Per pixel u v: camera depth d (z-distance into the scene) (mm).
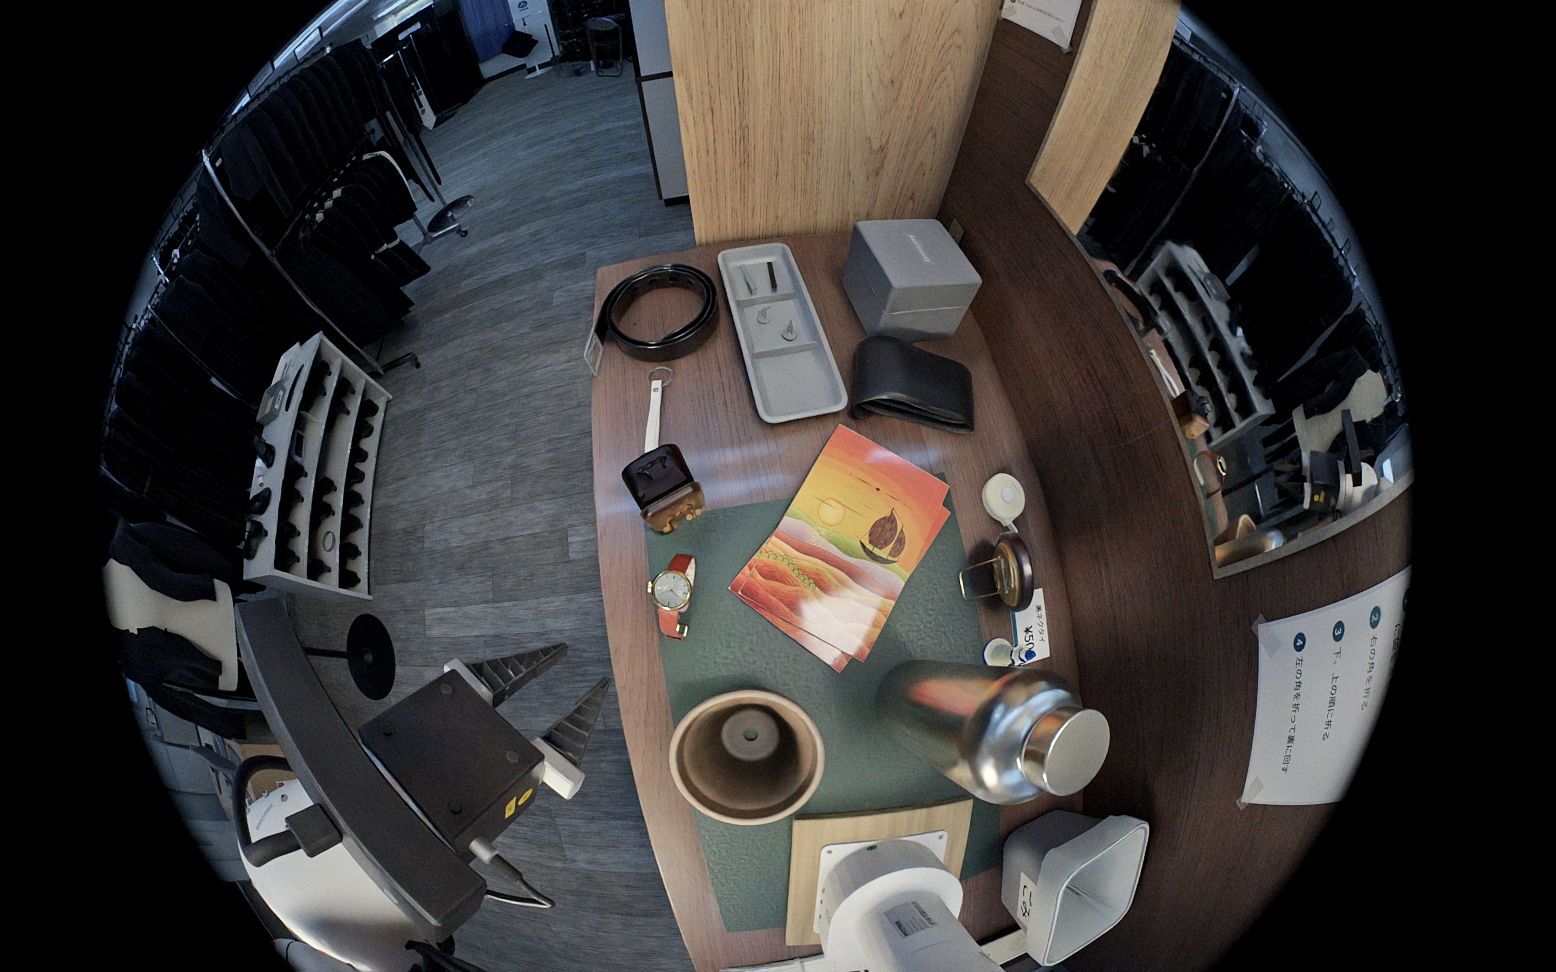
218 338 550
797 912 311
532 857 1015
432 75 2165
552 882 987
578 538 1342
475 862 980
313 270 825
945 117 370
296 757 51
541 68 3030
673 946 918
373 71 487
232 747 312
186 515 491
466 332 1606
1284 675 101
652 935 933
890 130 401
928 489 437
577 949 880
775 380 492
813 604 406
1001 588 394
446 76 2323
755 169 458
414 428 1474
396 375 1563
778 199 513
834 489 437
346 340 1183
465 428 1464
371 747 112
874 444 450
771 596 409
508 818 157
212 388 541
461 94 2738
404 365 1577
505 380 1519
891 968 158
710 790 309
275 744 491
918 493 436
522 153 2120
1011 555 356
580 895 977
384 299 1223
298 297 880
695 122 373
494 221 1855
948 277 408
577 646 1246
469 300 1666
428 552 1326
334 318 1099
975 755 186
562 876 999
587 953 877
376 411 1436
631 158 1966
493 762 148
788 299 524
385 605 1264
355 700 1139
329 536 1103
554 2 2143
